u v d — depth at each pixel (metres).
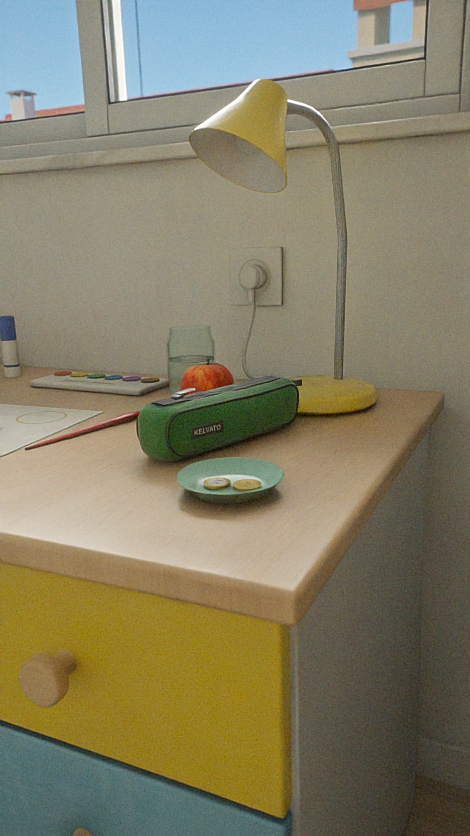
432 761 1.064
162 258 1.061
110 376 1.010
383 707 0.756
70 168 1.077
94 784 0.548
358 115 0.928
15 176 1.141
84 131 1.158
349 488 0.562
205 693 0.474
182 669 0.478
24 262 1.178
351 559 0.571
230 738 0.475
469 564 0.971
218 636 0.457
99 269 1.116
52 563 0.479
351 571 0.574
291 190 0.947
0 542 0.497
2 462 0.661
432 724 1.061
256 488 0.553
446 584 0.994
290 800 0.481
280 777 0.464
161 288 1.075
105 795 0.546
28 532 0.497
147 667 0.492
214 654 0.462
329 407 0.783
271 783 0.469
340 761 0.591
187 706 0.485
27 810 0.594
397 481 0.727
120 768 0.533
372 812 0.742
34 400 0.924
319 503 0.532
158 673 0.489
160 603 0.472
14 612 0.539
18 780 0.589
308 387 0.823
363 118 0.927
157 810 0.524
